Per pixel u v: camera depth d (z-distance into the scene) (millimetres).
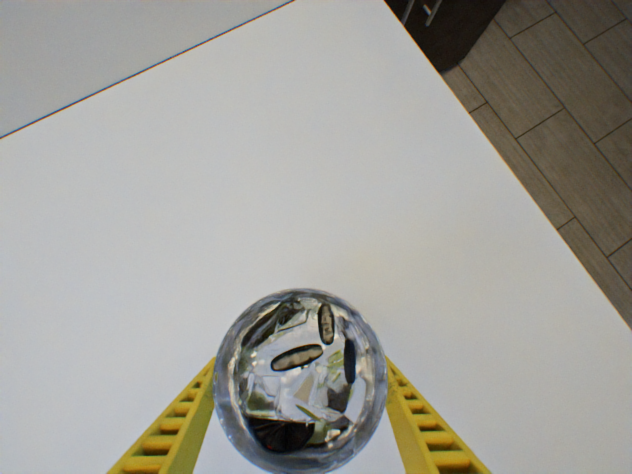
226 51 397
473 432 334
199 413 141
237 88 389
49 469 301
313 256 357
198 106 381
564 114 1474
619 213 1399
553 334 360
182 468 121
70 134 363
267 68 397
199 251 349
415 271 362
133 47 352
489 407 340
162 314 334
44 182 351
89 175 356
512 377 348
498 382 346
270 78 394
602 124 1478
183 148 370
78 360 320
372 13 423
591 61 1541
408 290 357
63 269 336
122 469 111
